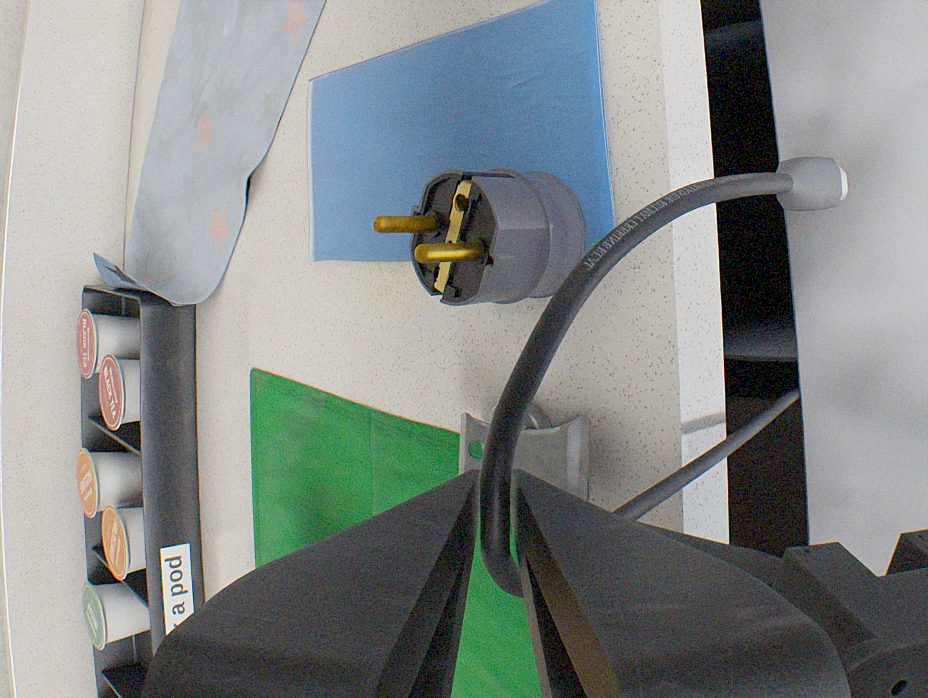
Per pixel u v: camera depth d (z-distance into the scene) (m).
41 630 0.428
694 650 0.053
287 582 0.065
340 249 0.362
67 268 0.533
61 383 0.504
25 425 0.474
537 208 0.252
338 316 0.358
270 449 0.376
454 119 0.326
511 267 0.237
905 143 0.284
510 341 0.282
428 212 0.258
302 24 0.430
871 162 0.291
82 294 0.521
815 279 0.296
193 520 0.416
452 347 0.302
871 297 0.278
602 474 0.241
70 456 0.492
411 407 0.311
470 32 0.331
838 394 0.277
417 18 0.360
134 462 0.472
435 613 0.075
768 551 0.355
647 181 0.257
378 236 0.344
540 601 0.092
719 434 0.242
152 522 0.396
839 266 0.290
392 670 0.054
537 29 0.303
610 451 0.242
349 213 0.363
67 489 0.481
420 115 0.341
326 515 0.334
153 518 0.398
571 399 0.257
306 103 0.413
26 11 0.566
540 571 0.087
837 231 0.294
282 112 0.427
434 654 0.083
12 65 0.555
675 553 0.076
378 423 0.321
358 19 0.394
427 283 0.252
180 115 0.526
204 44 0.520
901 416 0.258
